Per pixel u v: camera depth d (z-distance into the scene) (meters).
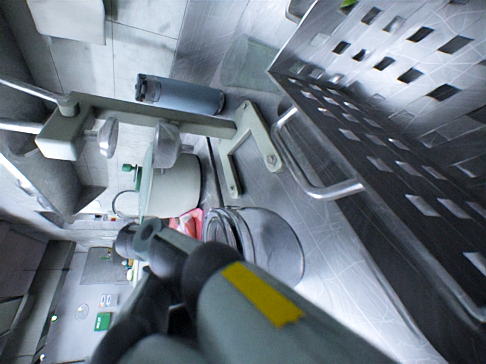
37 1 0.366
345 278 0.157
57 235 3.009
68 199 1.069
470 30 0.094
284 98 0.213
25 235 2.932
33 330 2.645
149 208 0.475
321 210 0.185
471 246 0.059
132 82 0.608
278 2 0.303
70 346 4.181
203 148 0.557
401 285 0.107
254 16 0.374
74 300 4.699
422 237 0.056
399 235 0.127
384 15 0.110
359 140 0.095
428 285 0.109
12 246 2.637
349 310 0.151
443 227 0.062
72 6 0.378
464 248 0.058
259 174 0.287
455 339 0.093
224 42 0.480
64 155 0.240
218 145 0.424
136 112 0.303
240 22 0.433
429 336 0.092
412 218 0.061
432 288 0.109
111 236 3.193
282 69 0.138
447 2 0.103
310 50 0.127
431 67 0.105
